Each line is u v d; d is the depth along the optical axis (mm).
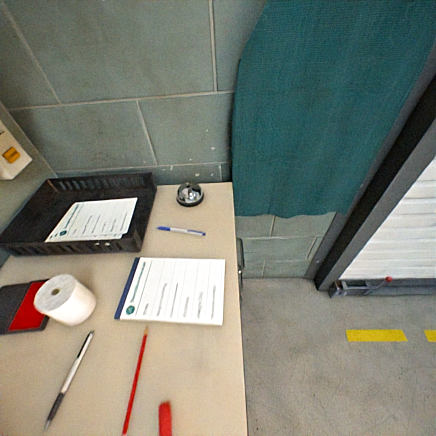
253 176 651
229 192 666
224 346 391
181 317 422
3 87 536
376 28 402
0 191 557
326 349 1014
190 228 583
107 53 479
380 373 940
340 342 1028
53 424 339
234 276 480
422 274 1083
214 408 336
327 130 547
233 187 687
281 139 567
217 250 529
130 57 483
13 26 450
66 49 476
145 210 638
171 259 512
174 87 526
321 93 472
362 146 567
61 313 395
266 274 1232
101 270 518
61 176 741
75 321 430
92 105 563
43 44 470
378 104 485
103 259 539
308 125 527
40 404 357
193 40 458
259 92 480
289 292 1206
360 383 923
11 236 559
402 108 543
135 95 542
